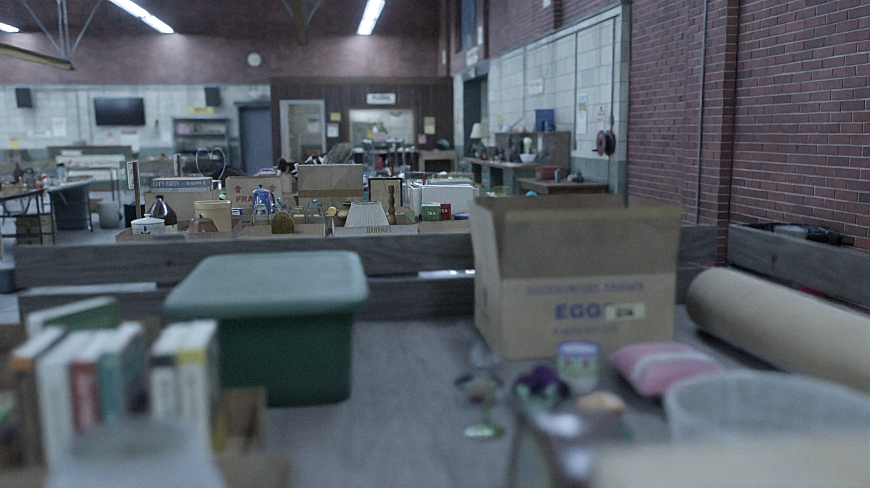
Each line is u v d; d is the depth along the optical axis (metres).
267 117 20.148
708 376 1.212
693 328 2.060
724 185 5.849
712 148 5.906
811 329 1.520
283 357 1.471
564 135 9.244
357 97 17.045
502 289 1.758
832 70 4.640
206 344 1.126
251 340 1.455
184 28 19.257
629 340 1.821
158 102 19.433
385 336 2.012
